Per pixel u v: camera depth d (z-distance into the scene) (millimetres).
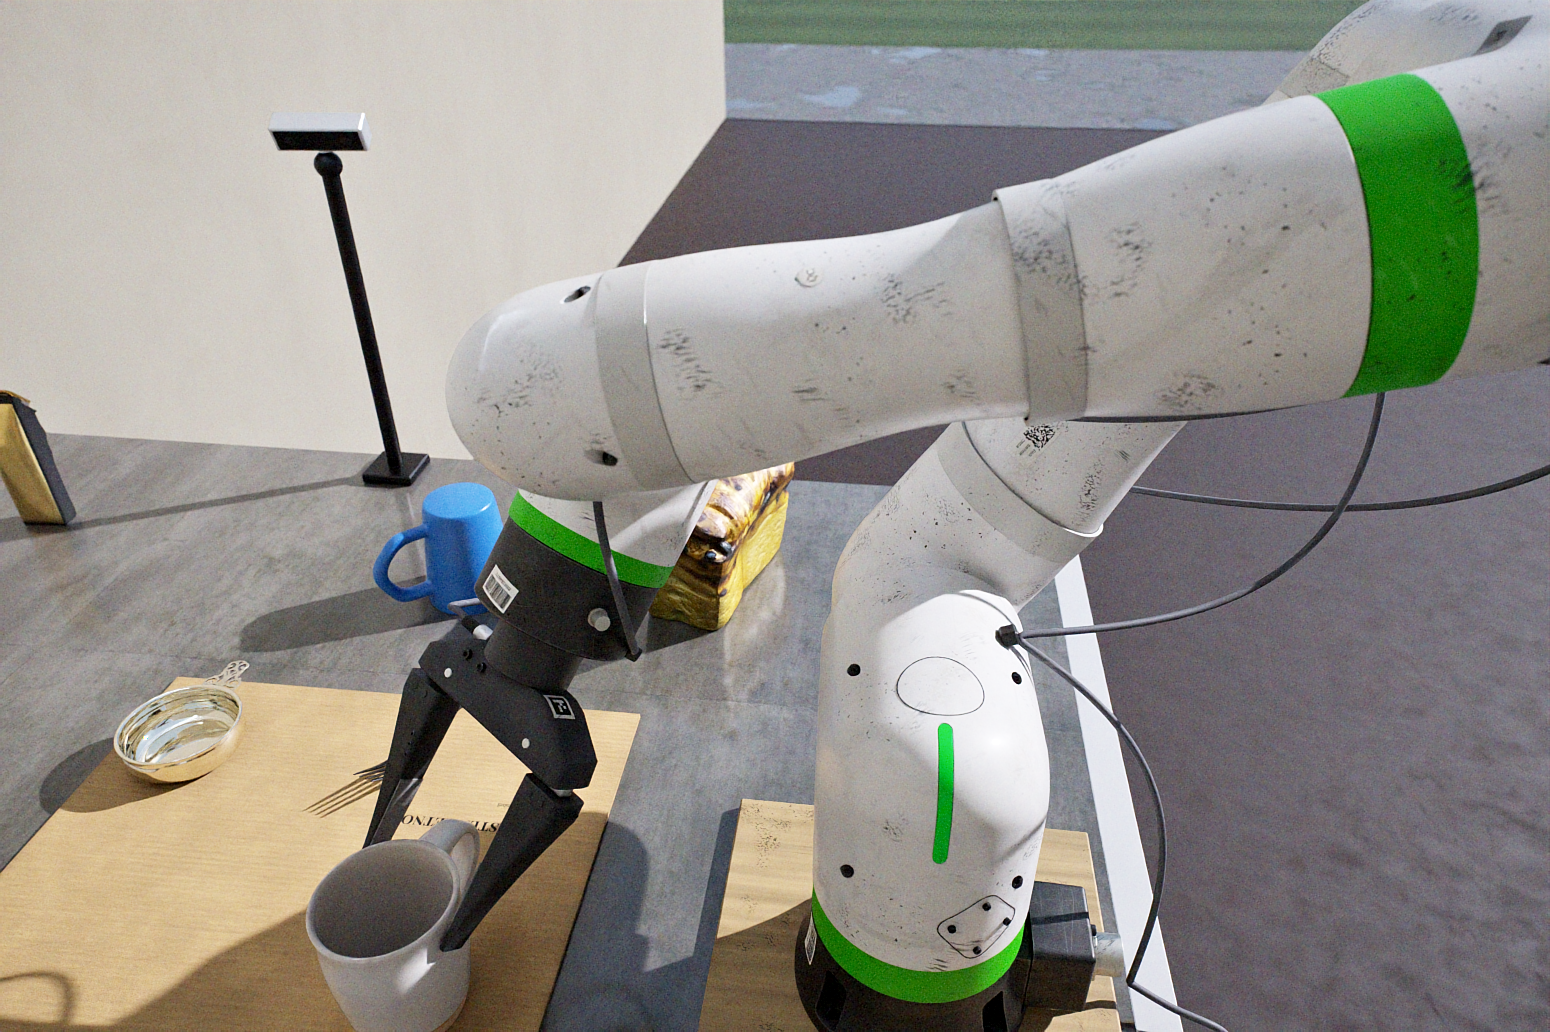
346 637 1044
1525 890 1865
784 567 1141
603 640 619
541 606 602
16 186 1481
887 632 643
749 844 819
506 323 472
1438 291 395
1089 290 419
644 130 4741
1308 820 1987
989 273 431
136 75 1686
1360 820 1988
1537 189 381
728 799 870
